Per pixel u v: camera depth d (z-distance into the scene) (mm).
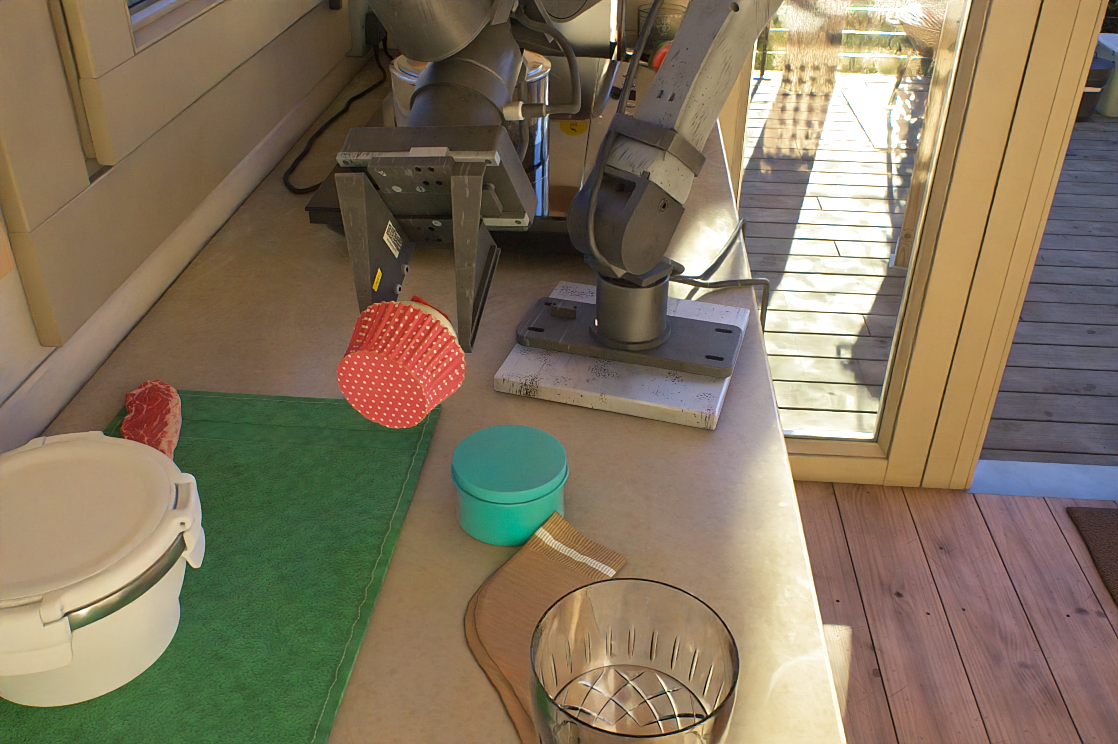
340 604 622
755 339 917
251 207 1161
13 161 703
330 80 1511
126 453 595
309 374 856
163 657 584
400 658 592
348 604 623
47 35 736
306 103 1403
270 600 624
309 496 711
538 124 1080
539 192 1039
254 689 565
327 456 751
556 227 996
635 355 843
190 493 566
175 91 911
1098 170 3876
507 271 1028
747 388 846
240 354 882
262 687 567
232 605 620
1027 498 2159
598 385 818
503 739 544
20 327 753
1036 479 2206
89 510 554
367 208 578
